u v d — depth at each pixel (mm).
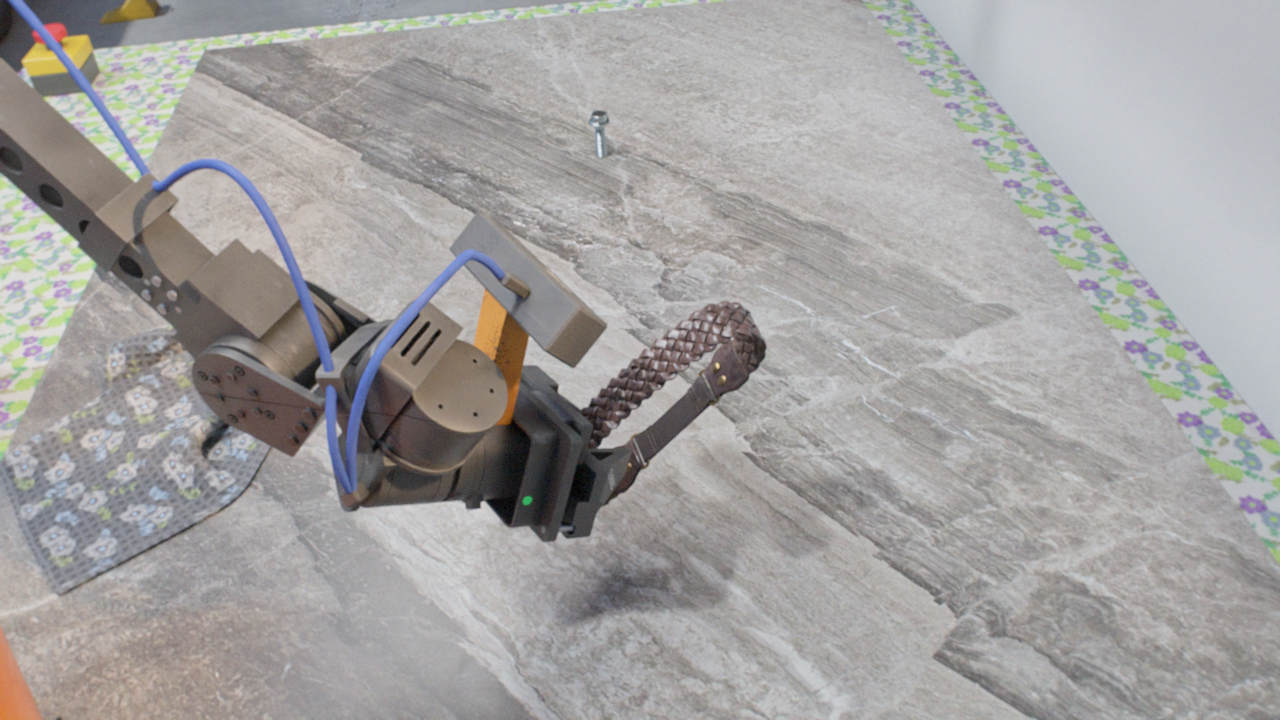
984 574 732
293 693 682
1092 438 828
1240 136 824
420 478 596
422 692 679
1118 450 817
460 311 993
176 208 1165
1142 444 821
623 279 1022
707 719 655
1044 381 882
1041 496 784
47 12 4144
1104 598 711
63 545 784
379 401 547
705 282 1012
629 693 672
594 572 749
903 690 665
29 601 748
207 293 565
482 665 693
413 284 1031
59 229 1150
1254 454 811
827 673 677
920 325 947
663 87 1341
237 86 1406
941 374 895
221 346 573
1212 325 891
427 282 1032
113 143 1303
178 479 822
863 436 842
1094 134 1054
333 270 1056
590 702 668
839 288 995
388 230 1109
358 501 579
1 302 1046
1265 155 797
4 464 839
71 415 878
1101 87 1030
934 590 723
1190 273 915
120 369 927
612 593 734
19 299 1049
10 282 1073
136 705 679
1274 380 816
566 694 674
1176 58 898
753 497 797
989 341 926
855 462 820
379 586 747
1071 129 1101
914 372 899
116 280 1061
